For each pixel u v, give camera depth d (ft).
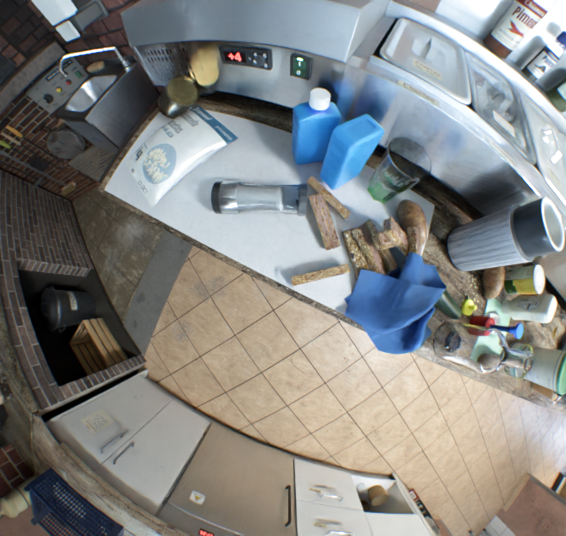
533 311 0.826
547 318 0.704
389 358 3.870
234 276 4.191
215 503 1.637
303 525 1.622
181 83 1.107
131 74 1.239
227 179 1.371
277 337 4.009
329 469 3.152
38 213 3.044
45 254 2.840
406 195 1.326
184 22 0.657
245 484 2.192
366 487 3.028
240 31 0.684
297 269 1.276
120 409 2.411
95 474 1.106
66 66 1.319
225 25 0.661
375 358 3.884
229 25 0.658
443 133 0.772
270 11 0.553
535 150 0.568
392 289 1.113
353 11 0.453
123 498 1.051
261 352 3.974
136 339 4.039
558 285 0.886
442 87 0.606
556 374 0.692
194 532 1.094
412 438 3.527
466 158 0.803
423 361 3.820
